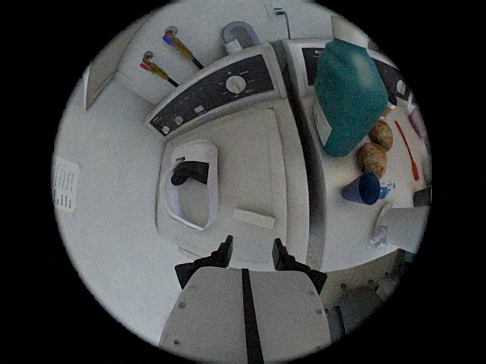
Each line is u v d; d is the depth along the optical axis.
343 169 0.213
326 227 0.207
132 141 0.414
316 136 0.258
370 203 0.110
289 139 0.290
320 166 0.260
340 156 0.214
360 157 0.176
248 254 0.250
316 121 0.237
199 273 0.065
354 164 0.199
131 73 0.219
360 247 0.144
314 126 0.264
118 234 0.285
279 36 0.187
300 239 0.226
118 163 0.342
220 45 0.245
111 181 0.302
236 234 0.276
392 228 0.074
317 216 0.300
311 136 0.297
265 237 0.245
